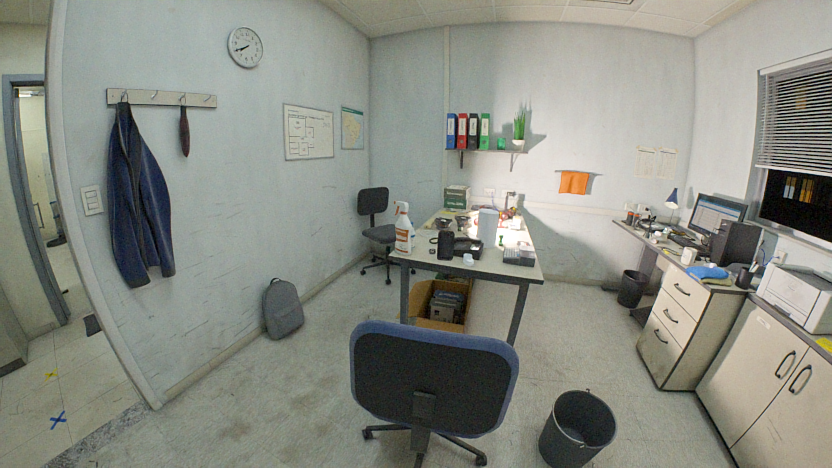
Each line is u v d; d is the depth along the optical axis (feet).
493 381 1.502
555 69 6.139
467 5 5.662
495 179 7.752
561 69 6.067
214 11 3.157
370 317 6.133
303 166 6.158
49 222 9.461
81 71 1.667
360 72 7.926
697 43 3.864
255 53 4.150
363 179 9.107
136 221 2.545
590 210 6.684
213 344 4.065
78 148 1.868
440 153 8.257
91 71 1.786
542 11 5.335
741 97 2.810
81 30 1.485
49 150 1.576
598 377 3.748
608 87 5.628
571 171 6.726
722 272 2.435
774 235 2.182
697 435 1.941
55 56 1.298
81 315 4.331
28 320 2.828
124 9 1.879
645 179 5.781
